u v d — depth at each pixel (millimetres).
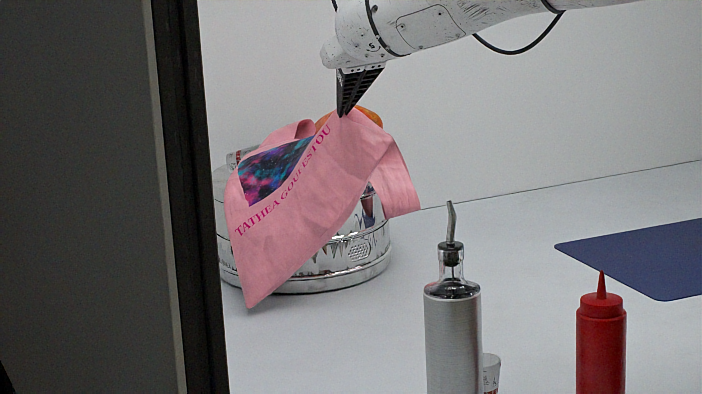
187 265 834
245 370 1706
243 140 2230
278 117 2248
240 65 2198
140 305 917
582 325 1390
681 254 2067
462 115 2399
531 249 2141
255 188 1941
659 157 2611
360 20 1444
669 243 2125
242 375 1691
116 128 900
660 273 1984
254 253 1888
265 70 2218
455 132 2401
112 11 857
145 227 866
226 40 2177
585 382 1404
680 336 1740
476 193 2450
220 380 862
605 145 2549
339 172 1836
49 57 1093
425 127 2373
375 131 1846
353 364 1707
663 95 2580
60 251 1193
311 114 2272
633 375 1624
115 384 1048
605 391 1397
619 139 2560
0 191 1514
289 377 1676
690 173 2557
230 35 2178
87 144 1002
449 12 1392
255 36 2197
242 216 1919
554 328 1793
